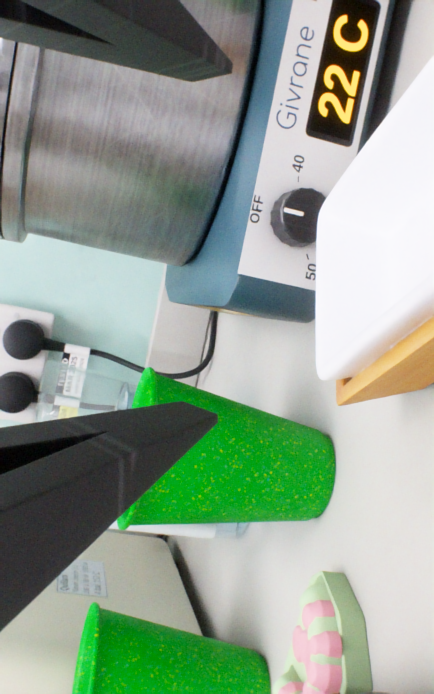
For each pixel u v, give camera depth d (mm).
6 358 682
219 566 524
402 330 227
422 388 279
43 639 434
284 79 354
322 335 277
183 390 341
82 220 417
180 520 337
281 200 347
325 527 352
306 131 359
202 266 424
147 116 371
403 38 374
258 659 392
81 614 478
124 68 362
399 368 242
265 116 357
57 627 453
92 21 90
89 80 360
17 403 662
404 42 372
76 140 373
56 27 95
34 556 88
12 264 699
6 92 350
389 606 278
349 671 280
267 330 519
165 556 626
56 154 378
